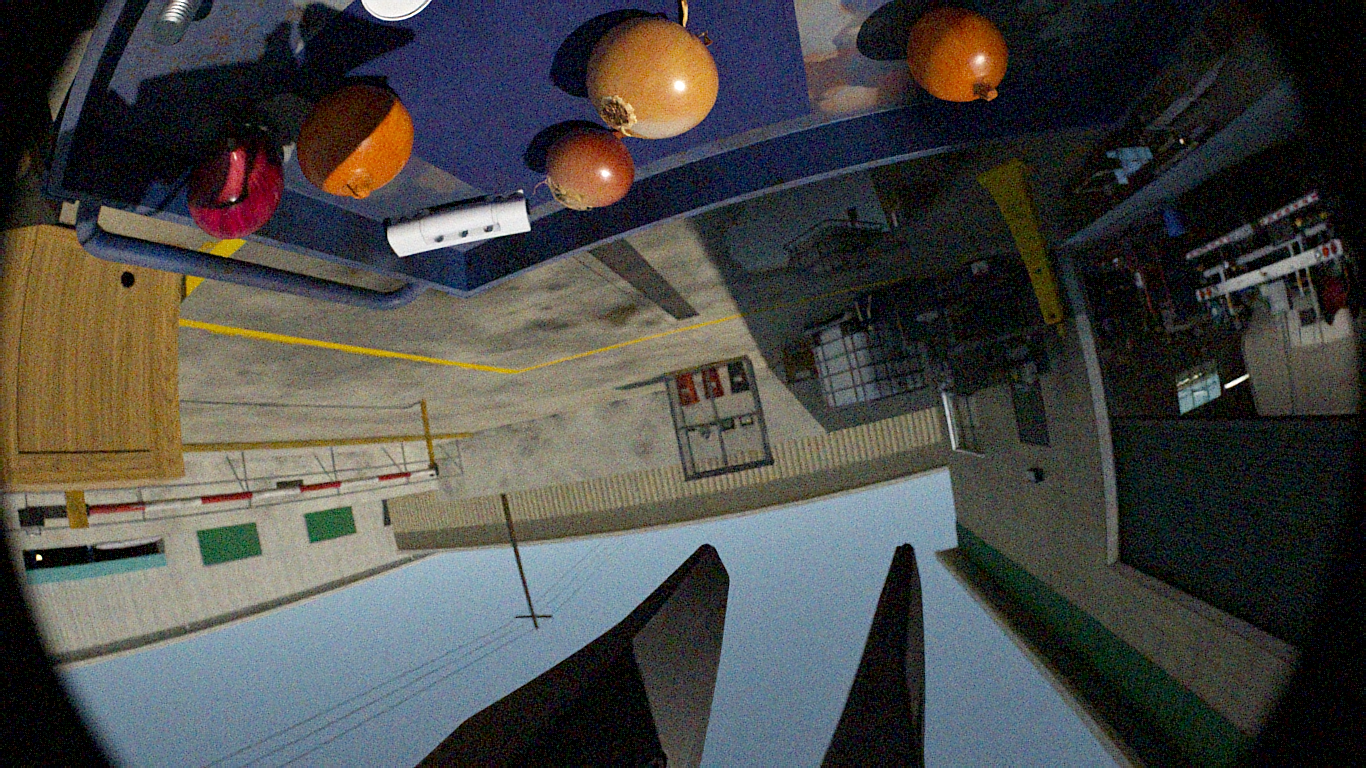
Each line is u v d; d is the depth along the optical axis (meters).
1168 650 2.527
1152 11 0.189
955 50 0.245
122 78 0.112
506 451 12.653
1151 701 2.572
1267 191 2.442
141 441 0.964
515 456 12.582
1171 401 8.703
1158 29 0.195
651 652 0.090
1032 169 2.215
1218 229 4.071
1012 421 6.518
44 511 1.095
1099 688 3.536
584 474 12.121
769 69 0.335
